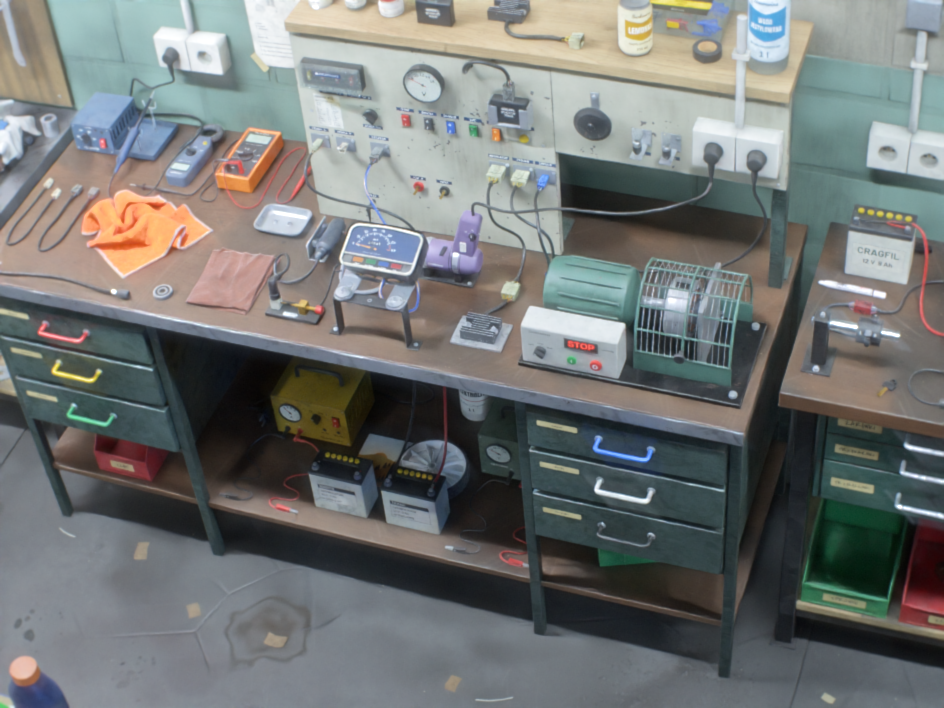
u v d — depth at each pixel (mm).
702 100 3214
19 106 4212
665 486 3433
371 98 3497
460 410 4245
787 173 3280
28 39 4036
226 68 3872
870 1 3210
